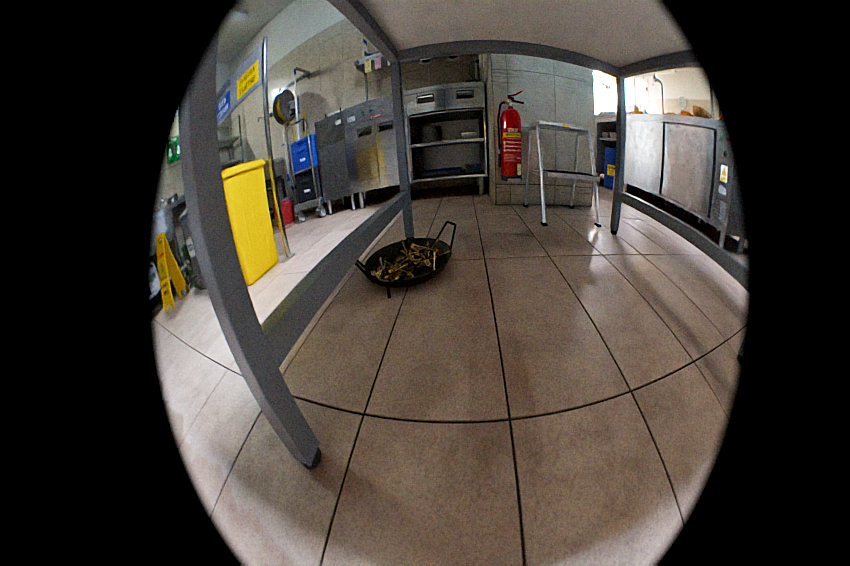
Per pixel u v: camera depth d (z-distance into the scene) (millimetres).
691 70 1774
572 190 1528
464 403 416
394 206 864
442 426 380
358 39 2000
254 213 964
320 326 644
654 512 152
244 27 1350
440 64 2143
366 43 1913
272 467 272
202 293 991
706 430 181
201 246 133
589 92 1291
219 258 154
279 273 1058
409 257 914
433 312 669
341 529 222
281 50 1925
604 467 254
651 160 1553
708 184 818
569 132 1446
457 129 2418
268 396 220
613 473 239
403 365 509
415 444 352
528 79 1335
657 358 384
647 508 164
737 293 412
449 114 1937
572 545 181
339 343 578
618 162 944
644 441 254
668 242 969
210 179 130
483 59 1647
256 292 891
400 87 908
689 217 1592
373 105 1770
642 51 474
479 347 537
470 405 411
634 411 310
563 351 486
